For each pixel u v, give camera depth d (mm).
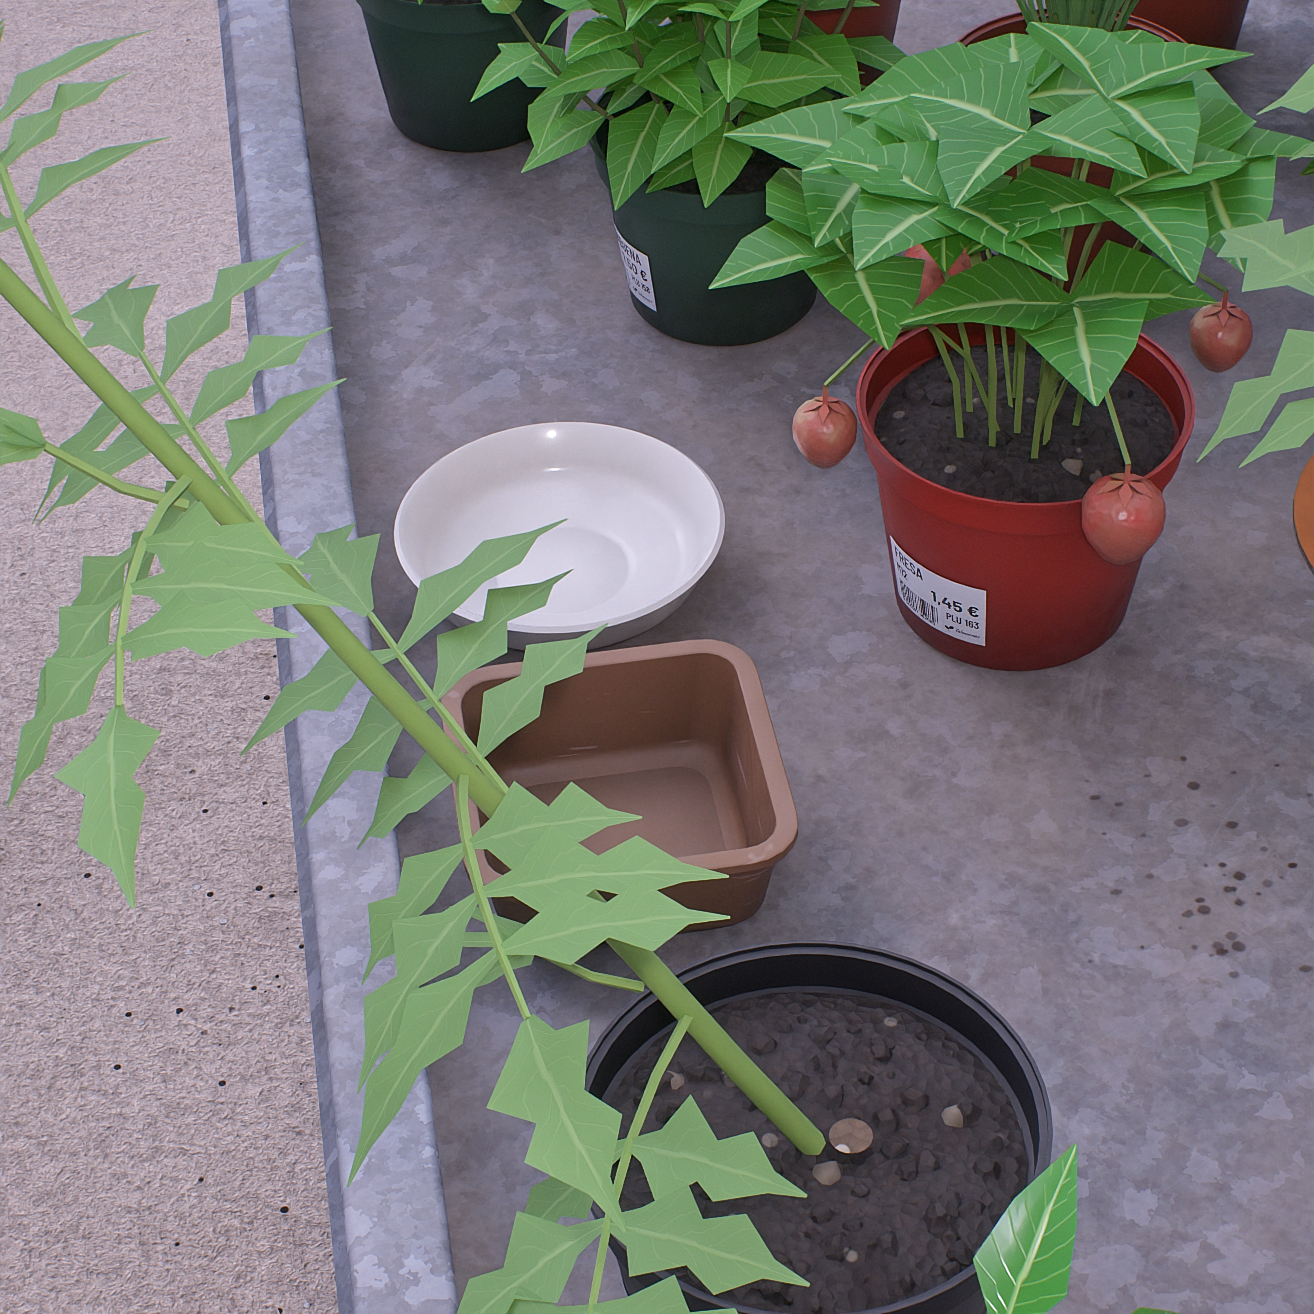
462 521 1107
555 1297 665
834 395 1180
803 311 1214
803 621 1077
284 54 1332
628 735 1015
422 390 1191
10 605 2196
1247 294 1225
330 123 1348
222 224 2576
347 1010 898
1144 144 924
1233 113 969
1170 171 930
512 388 1190
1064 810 1000
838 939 958
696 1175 675
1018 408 1018
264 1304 1715
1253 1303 847
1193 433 1155
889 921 964
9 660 2149
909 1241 760
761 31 1127
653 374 1195
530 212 1287
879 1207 768
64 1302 1719
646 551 1096
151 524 569
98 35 2832
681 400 1181
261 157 1266
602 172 1173
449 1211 880
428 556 1087
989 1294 392
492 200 1295
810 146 985
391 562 1109
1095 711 1037
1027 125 933
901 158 939
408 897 625
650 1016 812
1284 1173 882
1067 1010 933
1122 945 953
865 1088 797
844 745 1027
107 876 1981
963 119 936
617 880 597
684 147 1093
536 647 745
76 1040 1872
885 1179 776
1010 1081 799
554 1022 935
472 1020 937
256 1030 1874
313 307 1180
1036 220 910
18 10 2874
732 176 1106
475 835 624
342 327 1226
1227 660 1055
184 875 1979
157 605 2191
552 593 1082
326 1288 1722
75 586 2210
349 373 1201
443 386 1192
